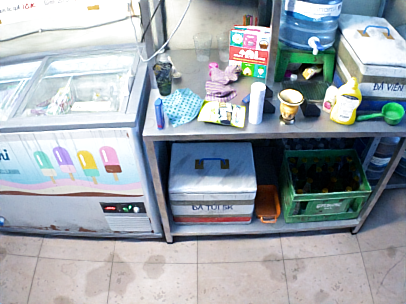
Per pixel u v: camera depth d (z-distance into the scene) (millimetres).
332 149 1705
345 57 1229
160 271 1645
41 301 1499
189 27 1511
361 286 1536
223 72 1407
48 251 1707
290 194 1589
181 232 1677
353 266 1620
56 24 1457
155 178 1354
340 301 1491
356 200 1680
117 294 1552
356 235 1749
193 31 1526
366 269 1600
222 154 1631
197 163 1593
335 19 1172
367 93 1171
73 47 1558
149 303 1523
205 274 1632
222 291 1566
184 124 1209
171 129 1192
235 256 1700
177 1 1412
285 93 1163
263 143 2075
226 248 1734
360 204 1593
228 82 1352
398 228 1759
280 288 1565
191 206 1581
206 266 1664
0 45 1507
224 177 1533
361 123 1204
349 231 1770
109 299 1531
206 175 1543
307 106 1193
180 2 1417
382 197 1920
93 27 1486
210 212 1618
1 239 1743
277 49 1346
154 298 1542
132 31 1515
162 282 1603
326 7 1110
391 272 1572
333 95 1177
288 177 1624
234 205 1575
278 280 1596
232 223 1692
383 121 1213
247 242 1755
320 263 1647
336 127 1189
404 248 1664
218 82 1345
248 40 1288
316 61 1320
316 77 1414
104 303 1515
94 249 1727
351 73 1185
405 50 1118
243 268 1651
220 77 1362
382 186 1433
